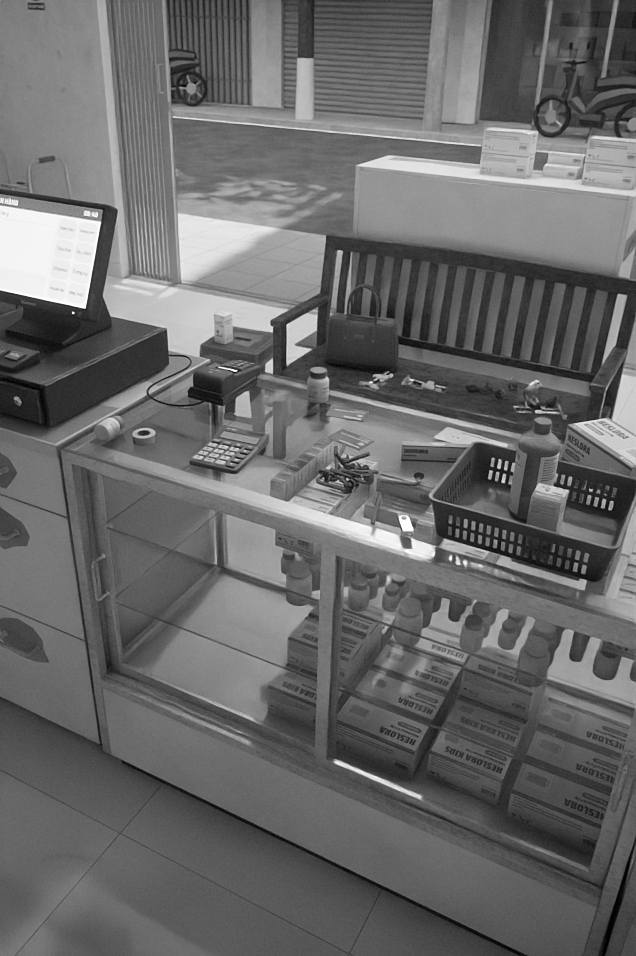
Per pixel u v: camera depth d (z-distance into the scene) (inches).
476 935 69.68
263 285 230.54
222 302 216.46
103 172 221.36
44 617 77.76
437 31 474.51
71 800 80.47
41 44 213.47
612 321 129.48
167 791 81.66
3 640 82.94
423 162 138.86
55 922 69.78
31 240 72.98
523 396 121.76
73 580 73.15
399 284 139.62
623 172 120.61
